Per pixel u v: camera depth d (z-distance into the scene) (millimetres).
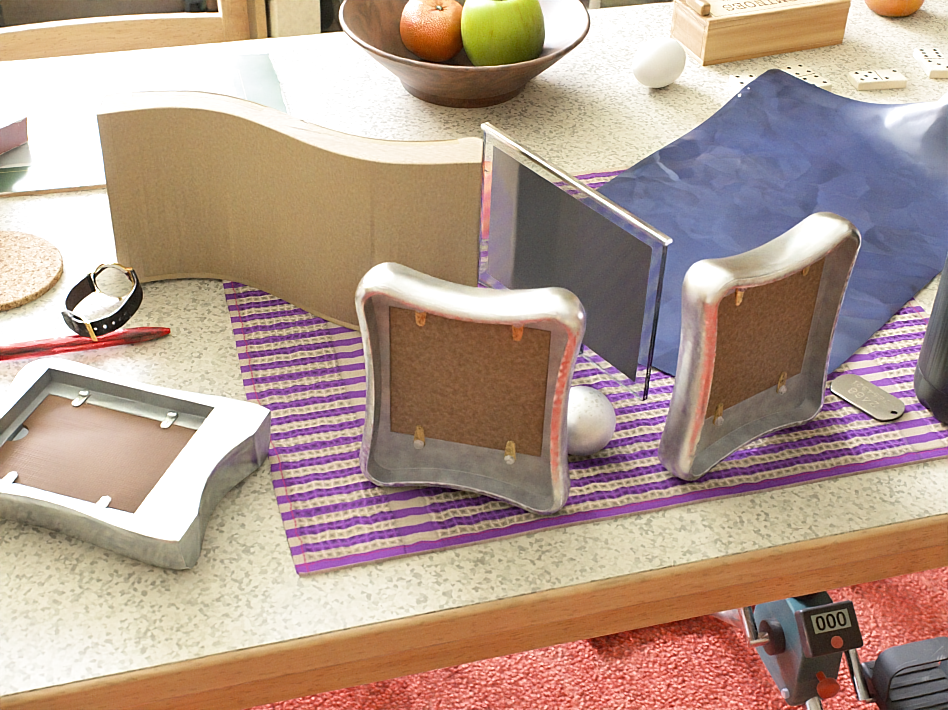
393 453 833
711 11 1319
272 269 981
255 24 2634
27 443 834
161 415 858
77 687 721
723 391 838
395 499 833
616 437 884
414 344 782
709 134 1209
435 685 1661
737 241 1070
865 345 970
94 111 1203
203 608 764
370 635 758
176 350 946
